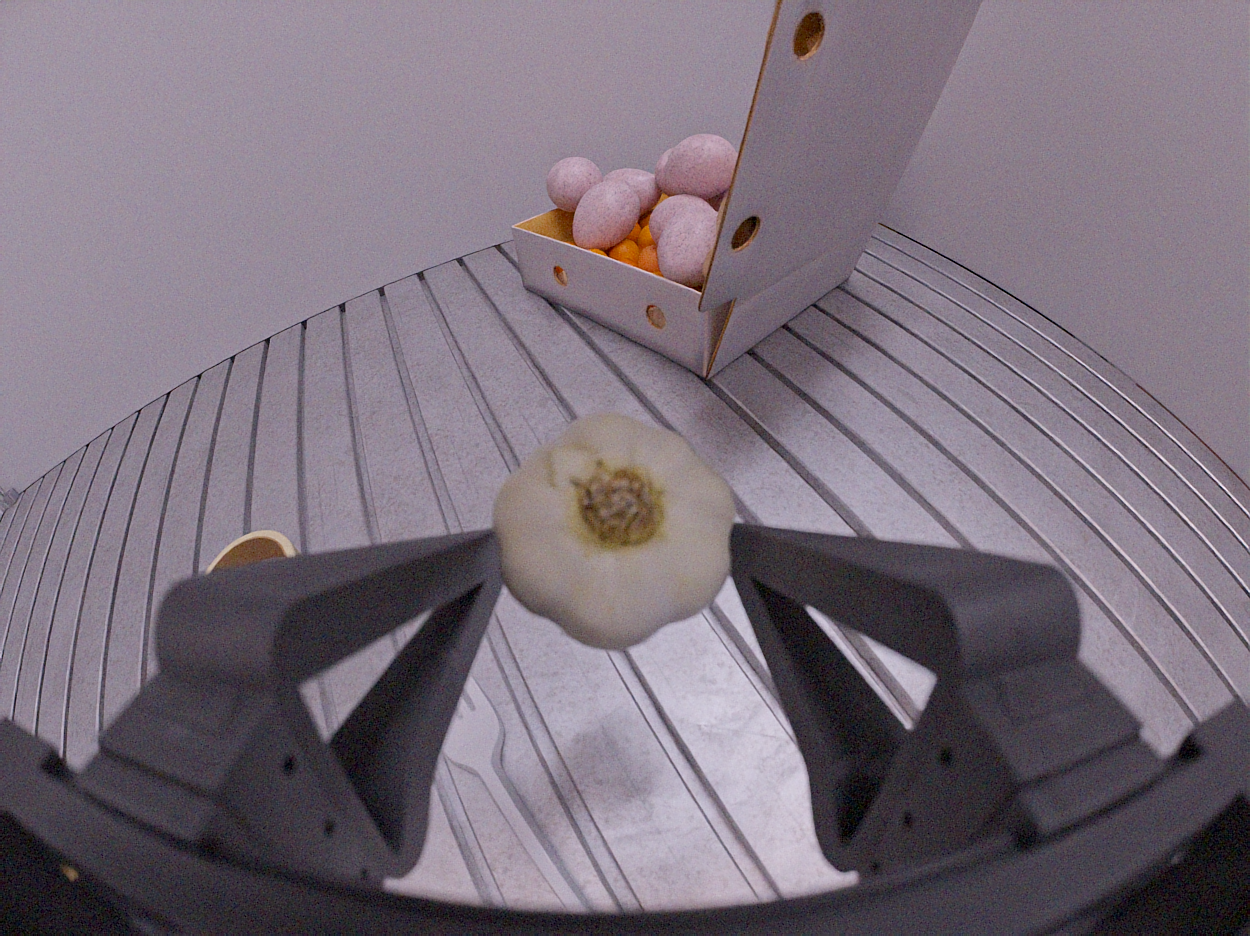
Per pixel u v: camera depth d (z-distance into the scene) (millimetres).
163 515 353
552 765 225
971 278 497
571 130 553
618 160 611
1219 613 198
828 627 249
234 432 412
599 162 601
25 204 246
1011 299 465
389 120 444
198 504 351
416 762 66
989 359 390
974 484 300
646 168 637
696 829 190
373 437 381
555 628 264
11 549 334
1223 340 246
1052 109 310
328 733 228
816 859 173
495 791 196
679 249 341
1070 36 242
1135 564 237
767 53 158
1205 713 157
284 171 421
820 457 328
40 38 149
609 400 383
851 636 250
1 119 170
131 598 287
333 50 358
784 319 427
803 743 73
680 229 342
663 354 413
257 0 276
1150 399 342
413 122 459
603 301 430
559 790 213
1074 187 336
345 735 67
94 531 341
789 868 173
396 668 80
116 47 218
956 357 394
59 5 141
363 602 56
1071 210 352
